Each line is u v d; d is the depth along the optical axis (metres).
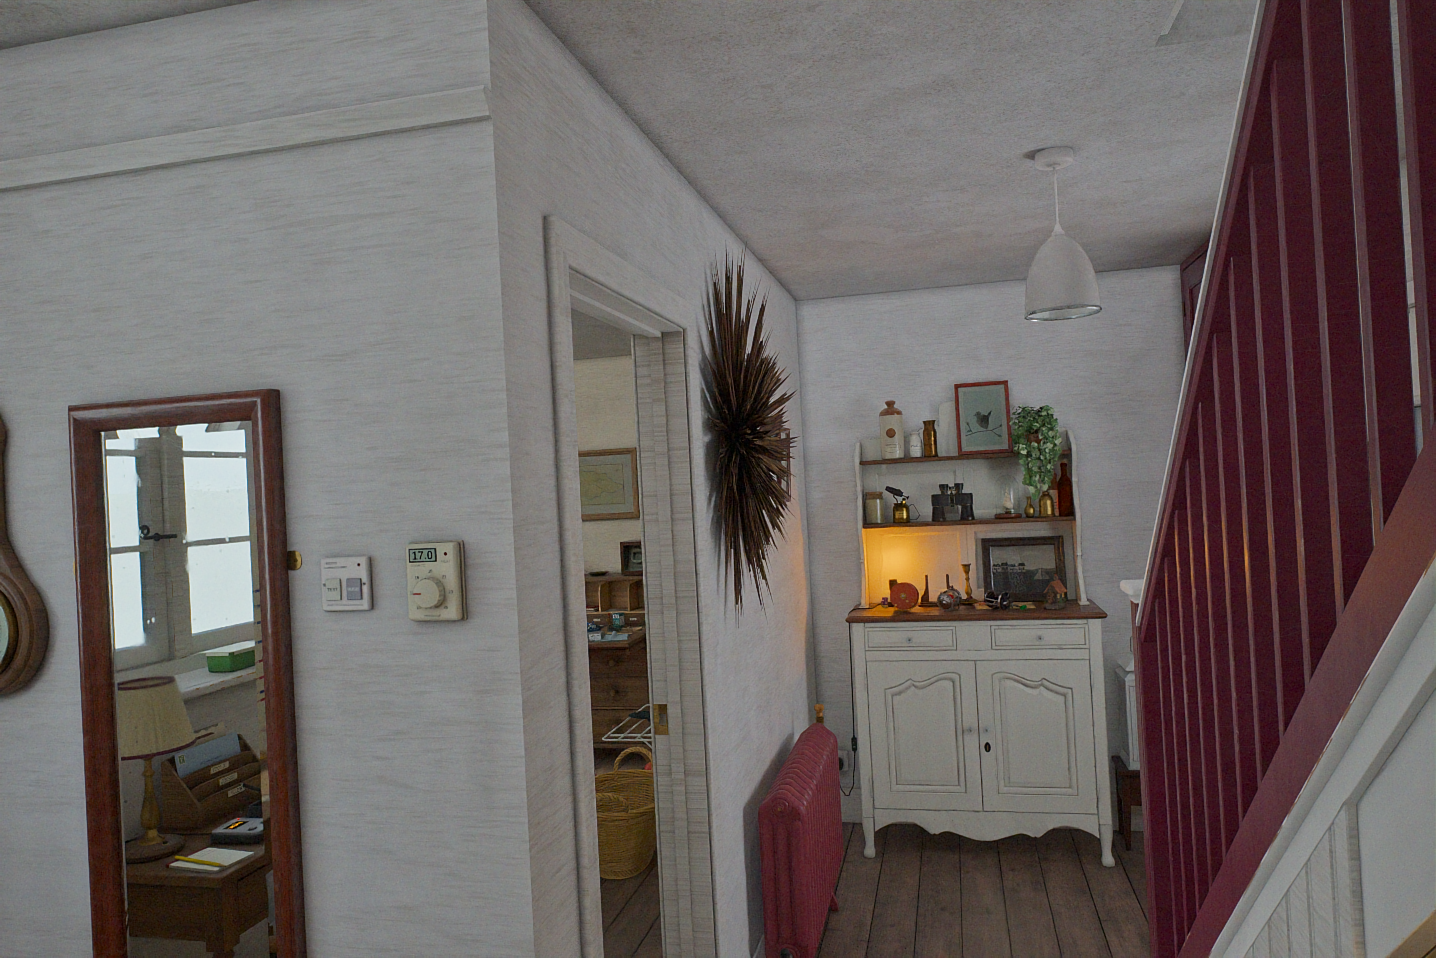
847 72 2.004
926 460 4.246
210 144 1.600
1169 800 1.973
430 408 1.527
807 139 2.388
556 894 1.580
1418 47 0.817
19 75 1.710
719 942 2.521
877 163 2.600
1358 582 0.974
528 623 1.531
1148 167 2.761
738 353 2.854
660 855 2.555
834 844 3.463
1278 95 1.140
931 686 3.999
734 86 2.045
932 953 3.218
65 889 1.692
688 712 2.530
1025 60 1.991
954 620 3.954
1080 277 2.498
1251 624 1.347
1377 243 0.922
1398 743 0.955
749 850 2.977
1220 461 1.456
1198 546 1.658
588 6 1.674
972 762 3.954
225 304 1.614
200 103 1.624
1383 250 0.921
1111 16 1.815
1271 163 1.238
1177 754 1.869
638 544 5.865
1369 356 0.927
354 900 1.561
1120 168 2.757
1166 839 2.098
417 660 1.534
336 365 1.566
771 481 2.983
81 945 1.684
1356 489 1.023
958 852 4.058
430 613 1.502
